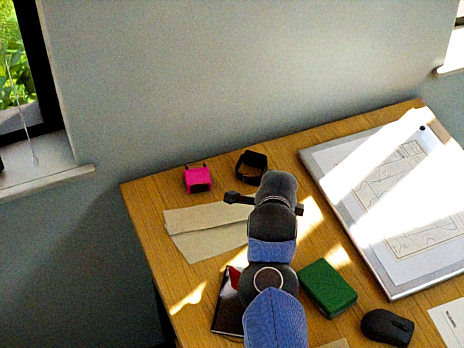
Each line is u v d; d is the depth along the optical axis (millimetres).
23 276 1651
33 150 1489
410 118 1617
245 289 998
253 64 1440
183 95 1429
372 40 1520
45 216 1530
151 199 1486
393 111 1663
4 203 1452
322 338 1268
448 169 1511
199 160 1593
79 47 1243
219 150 1594
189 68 1382
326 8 1401
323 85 1568
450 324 1281
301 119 1624
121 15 1229
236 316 1287
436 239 1385
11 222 1502
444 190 1469
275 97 1537
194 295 1331
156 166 1553
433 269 1338
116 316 1933
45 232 1568
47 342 1900
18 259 1599
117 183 1544
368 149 1550
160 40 1304
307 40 1448
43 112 1478
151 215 1458
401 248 1372
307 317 1298
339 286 1304
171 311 1307
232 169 1541
